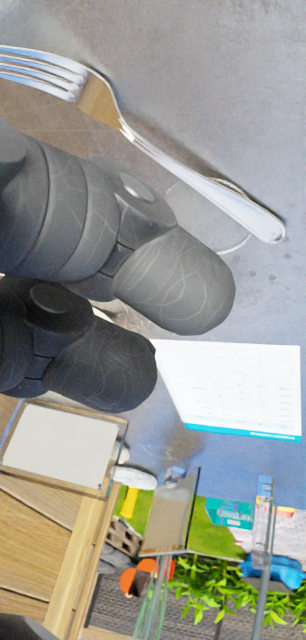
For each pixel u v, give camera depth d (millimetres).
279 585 4913
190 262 80
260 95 227
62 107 260
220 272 83
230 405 512
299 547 4651
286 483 672
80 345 85
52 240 64
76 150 283
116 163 84
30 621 64
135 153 274
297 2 184
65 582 764
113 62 231
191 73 227
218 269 82
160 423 605
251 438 571
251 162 260
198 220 304
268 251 311
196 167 271
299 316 359
